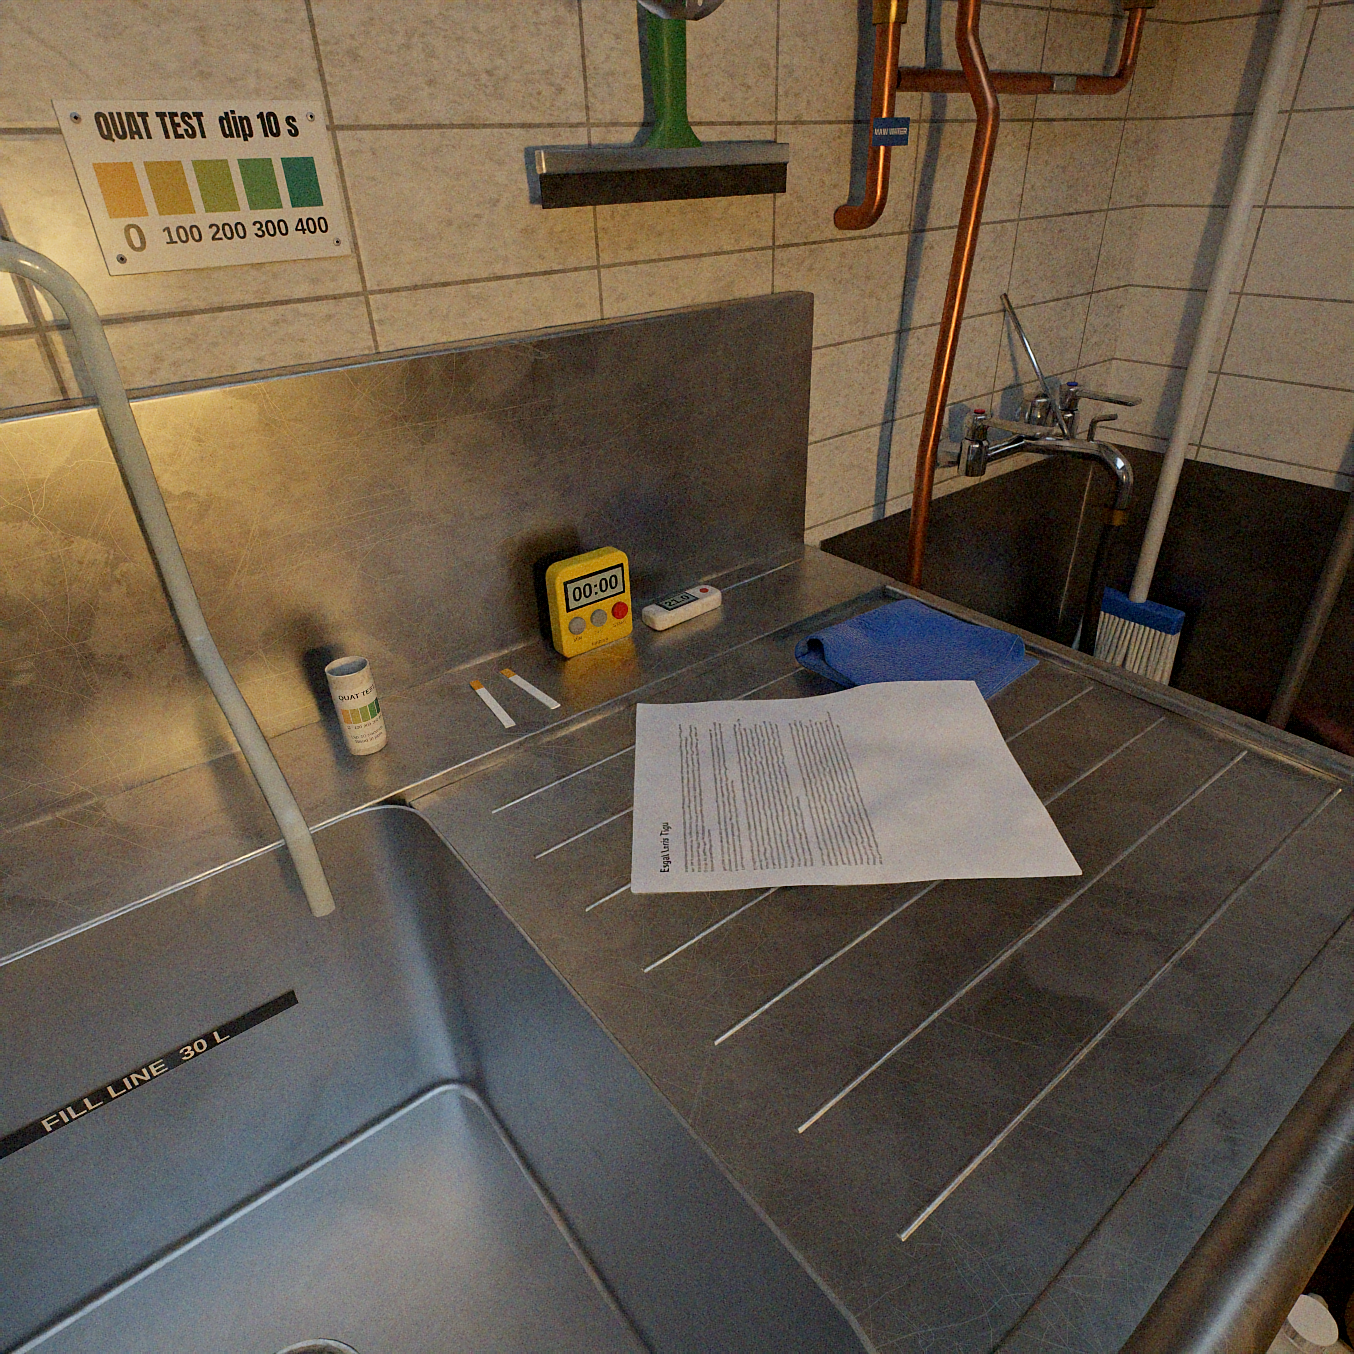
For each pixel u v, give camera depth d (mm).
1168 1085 415
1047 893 524
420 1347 579
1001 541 1292
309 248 588
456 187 633
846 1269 351
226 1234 645
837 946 494
